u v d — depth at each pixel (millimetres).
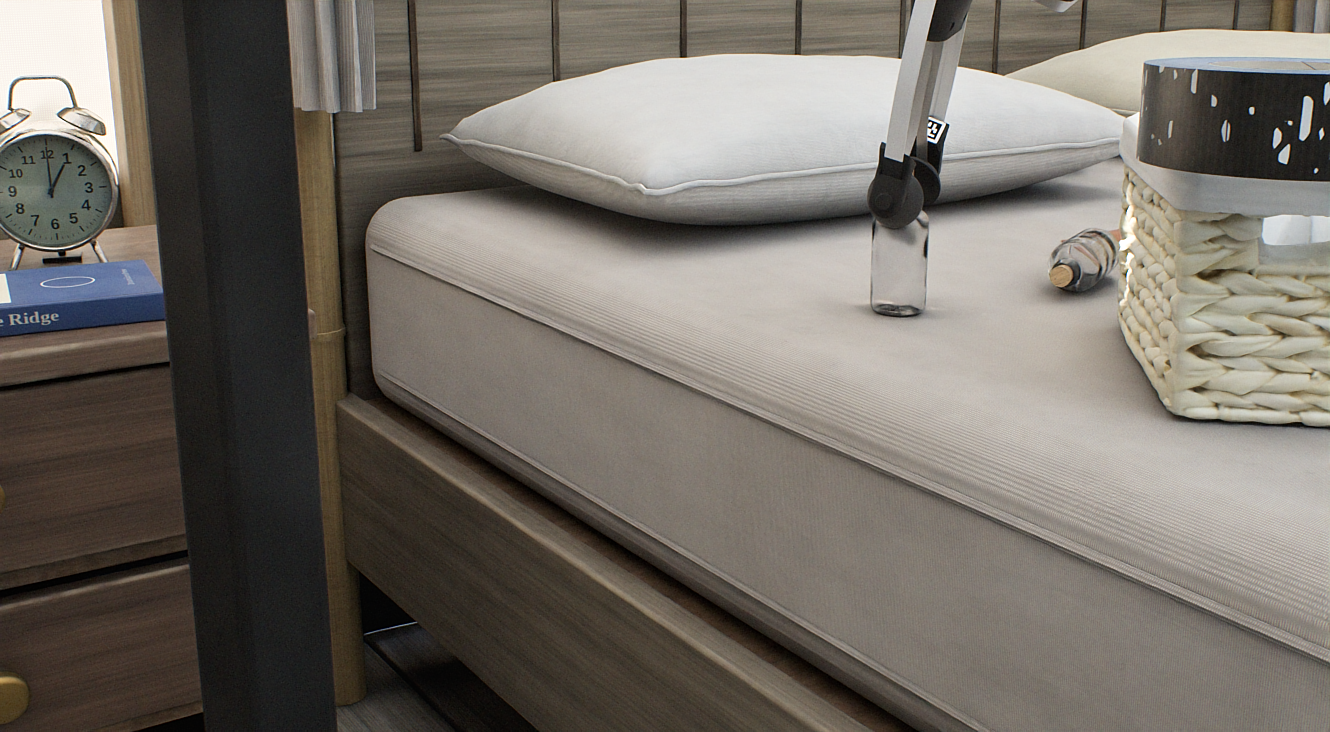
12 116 1153
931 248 1275
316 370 1542
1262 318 801
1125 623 743
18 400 972
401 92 1546
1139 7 2139
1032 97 1465
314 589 548
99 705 1048
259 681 537
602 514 1184
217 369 506
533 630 1237
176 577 1058
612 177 1258
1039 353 957
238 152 492
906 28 1906
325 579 552
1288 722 671
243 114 491
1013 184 1467
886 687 913
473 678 1708
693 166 1234
